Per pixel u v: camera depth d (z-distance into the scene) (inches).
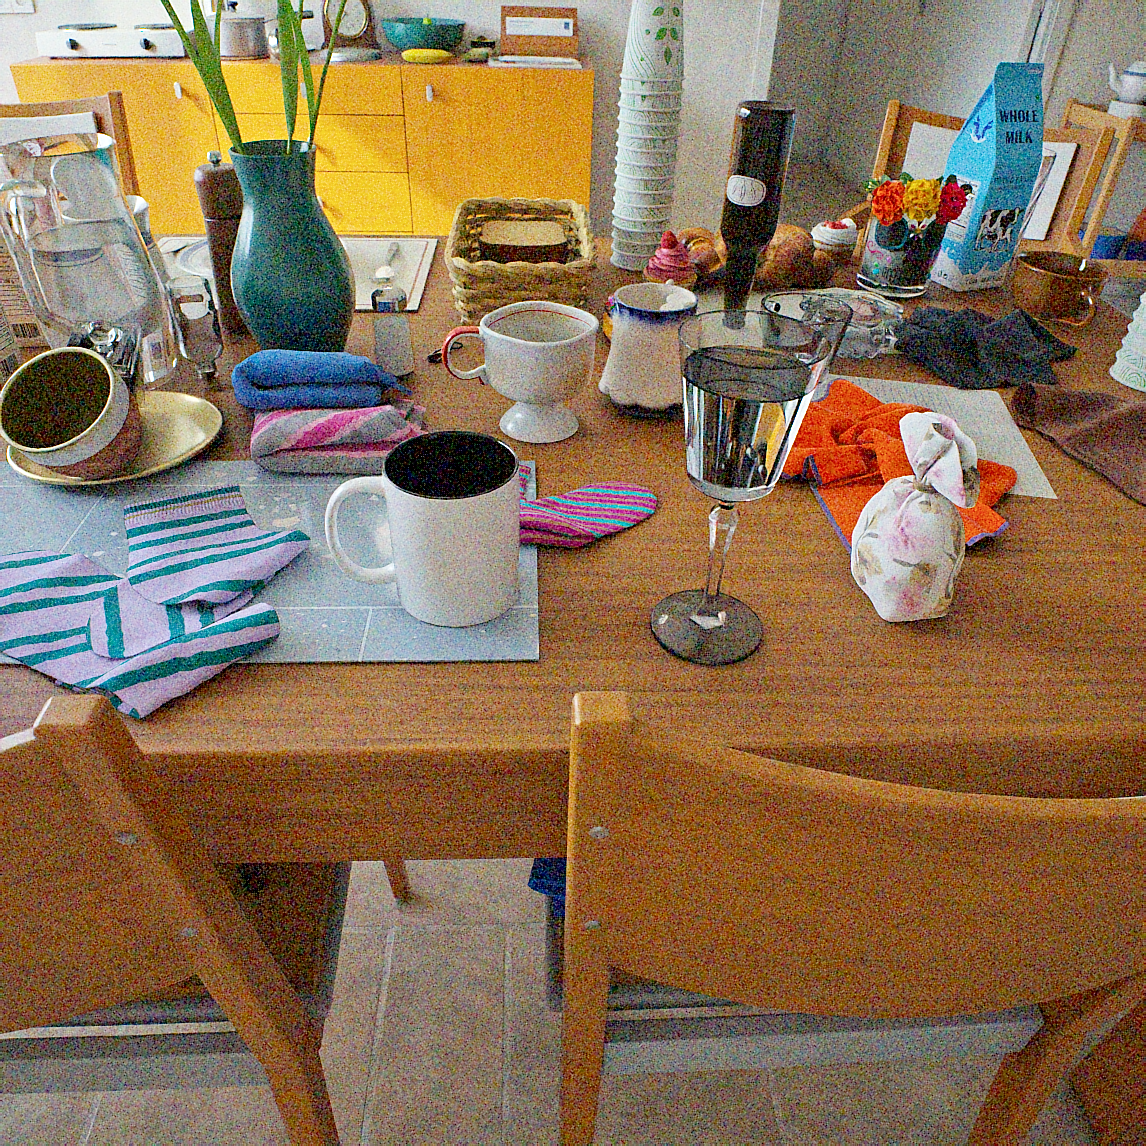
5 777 12.12
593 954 18.49
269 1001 20.77
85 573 21.78
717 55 115.44
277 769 17.94
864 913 14.82
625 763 12.92
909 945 15.69
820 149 214.66
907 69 152.53
